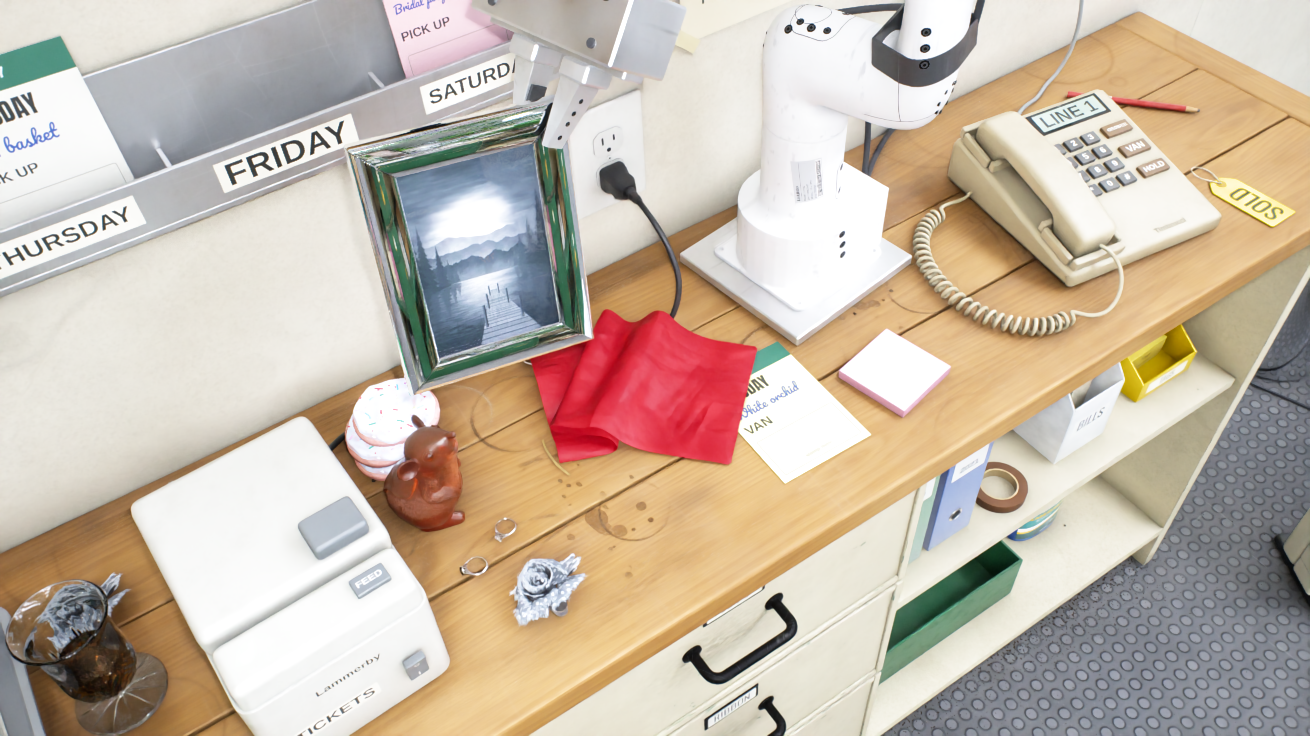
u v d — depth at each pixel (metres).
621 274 1.177
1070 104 1.240
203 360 0.968
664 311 1.137
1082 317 1.108
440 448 0.904
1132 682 1.796
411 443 0.908
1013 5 1.318
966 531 1.425
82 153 0.783
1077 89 1.365
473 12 0.890
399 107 0.878
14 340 0.857
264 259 0.939
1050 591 1.779
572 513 0.973
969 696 1.789
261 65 0.826
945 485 1.299
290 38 0.825
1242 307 1.517
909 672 1.695
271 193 0.903
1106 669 1.812
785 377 1.069
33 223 0.771
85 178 0.792
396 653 0.807
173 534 0.806
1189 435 1.705
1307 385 2.195
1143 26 1.451
